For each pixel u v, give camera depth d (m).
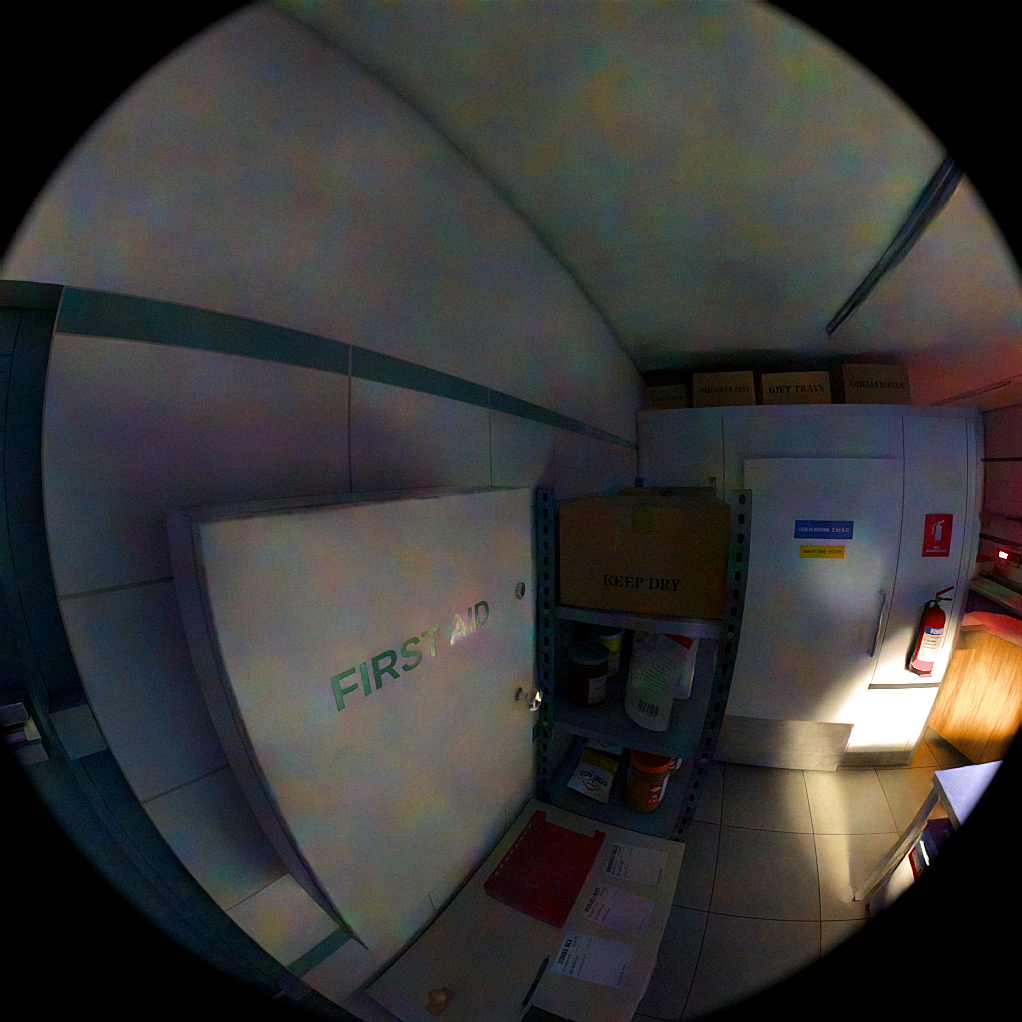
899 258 0.515
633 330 1.500
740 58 0.231
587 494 1.140
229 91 0.162
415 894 0.230
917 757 1.042
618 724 0.772
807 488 1.457
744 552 0.574
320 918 0.246
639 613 0.716
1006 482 1.445
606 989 0.254
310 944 0.214
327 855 0.165
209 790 0.201
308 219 0.294
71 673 0.144
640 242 0.830
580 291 1.121
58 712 0.113
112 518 0.172
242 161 0.210
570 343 1.011
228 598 0.145
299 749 0.168
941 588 1.070
